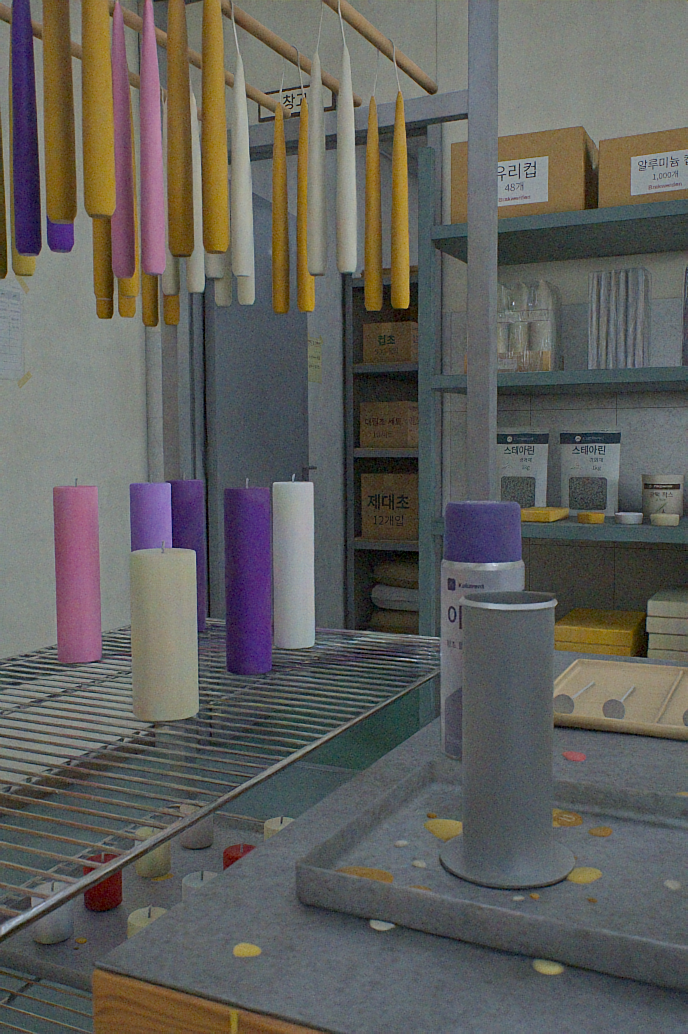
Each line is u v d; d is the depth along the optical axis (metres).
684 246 2.660
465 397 3.033
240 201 1.006
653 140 2.364
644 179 2.379
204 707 0.960
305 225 1.132
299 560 1.190
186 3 1.386
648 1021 0.424
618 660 1.122
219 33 0.771
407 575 5.014
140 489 1.190
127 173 0.889
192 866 1.236
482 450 1.224
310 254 1.008
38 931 1.045
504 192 2.525
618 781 0.724
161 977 0.462
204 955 0.482
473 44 1.193
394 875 0.562
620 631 2.457
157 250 0.878
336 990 0.450
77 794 0.706
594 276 2.515
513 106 2.910
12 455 2.973
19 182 0.781
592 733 0.843
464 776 0.573
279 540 1.193
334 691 4.438
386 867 0.573
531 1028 0.420
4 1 2.897
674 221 2.355
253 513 1.051
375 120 1.124
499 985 0.453
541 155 2.482
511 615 0.544
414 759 0.777
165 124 1.124
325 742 0.836
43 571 3.105
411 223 5.744
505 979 0.458
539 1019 0.426
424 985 0.454
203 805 0.686
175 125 0.786
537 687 0.551
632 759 0.773
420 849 0.598
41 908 0.535
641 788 0.709
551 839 0.571
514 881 0.547
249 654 1.061
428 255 2.553
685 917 0.510
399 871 0.568
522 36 2.885
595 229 2.438
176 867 1.234
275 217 1.147
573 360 2.883
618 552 2.866
